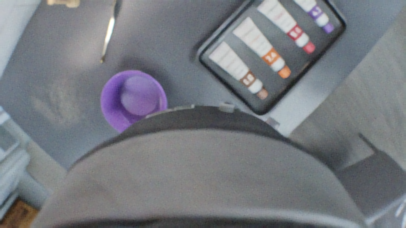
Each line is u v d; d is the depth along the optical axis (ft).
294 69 1.704
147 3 1.567
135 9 1.580
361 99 4.939
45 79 1.741
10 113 1.841
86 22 1.601
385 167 3.803
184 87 1.769
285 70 1.620
